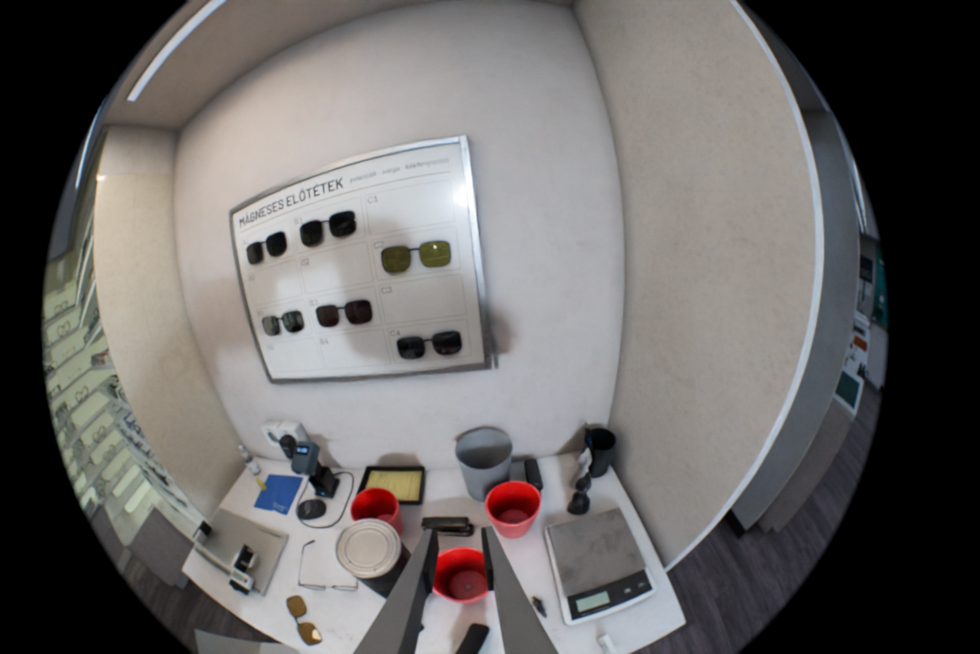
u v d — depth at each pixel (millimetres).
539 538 402
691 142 200
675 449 318
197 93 213
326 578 310
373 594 295
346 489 563
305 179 392
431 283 465
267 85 310
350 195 410
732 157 143
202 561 206
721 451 210
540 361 533
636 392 460
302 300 471
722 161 162
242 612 142
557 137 390
